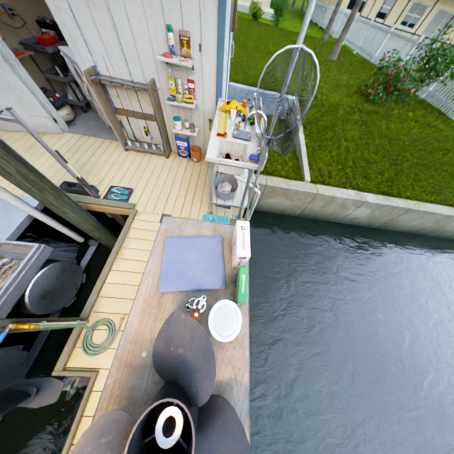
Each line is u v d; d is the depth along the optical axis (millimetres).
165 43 1634
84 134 2584
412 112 4837
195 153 2493
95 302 1438
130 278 1593
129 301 1491
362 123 3958
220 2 1390
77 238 2144
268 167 3079
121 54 1725
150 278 425
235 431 272
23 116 2215
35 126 2354
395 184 3397
